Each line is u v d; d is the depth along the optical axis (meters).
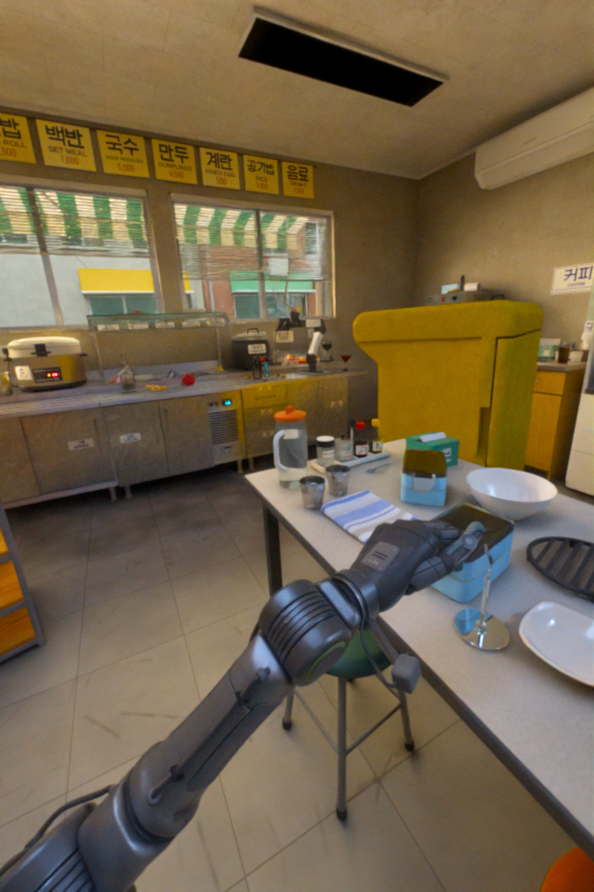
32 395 2.358
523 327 1.463
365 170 3.617
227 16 1.796
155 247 2.944
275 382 2.773
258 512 2.527
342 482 1.039
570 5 1.825
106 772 1.069
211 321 2.846
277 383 2.783
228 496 2.789
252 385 2.693
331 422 3.493
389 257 3.990
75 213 2.669
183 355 3.241
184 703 1.256
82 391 2.483
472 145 3.264
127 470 2.704
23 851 0.338
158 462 2.795
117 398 2.328
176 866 0.875
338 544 0.830
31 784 1.048
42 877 0.309
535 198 2.943
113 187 2.716
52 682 1.355
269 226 3.335
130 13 1.754
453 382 1.520
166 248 2.979
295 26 1.847
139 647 1.488
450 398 1.544
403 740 1.115
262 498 1.085
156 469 2.801
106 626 1.603
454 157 3.486
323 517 0.949
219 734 0.337
